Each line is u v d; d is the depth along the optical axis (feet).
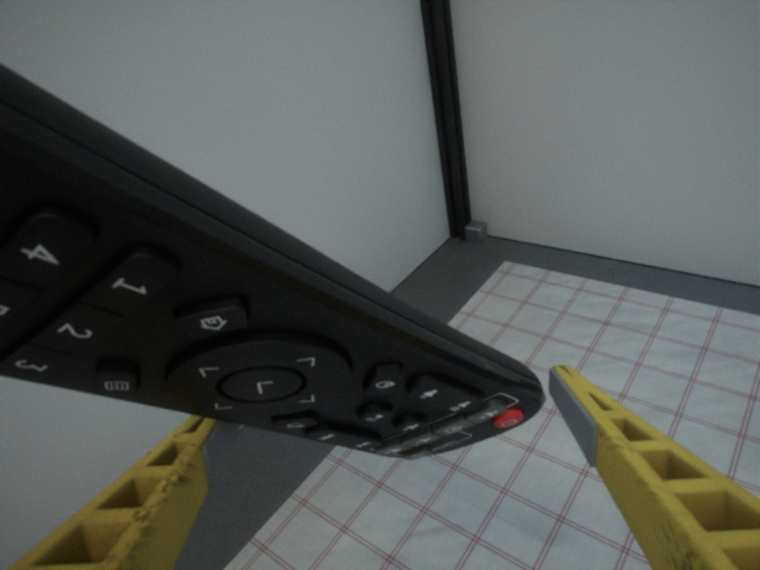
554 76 1.523
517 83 1.601
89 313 0.233
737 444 1.113
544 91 1.565
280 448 1.324
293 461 1.284
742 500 0.273
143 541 0.275
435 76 1.683
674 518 0.263
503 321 1.568
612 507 1.049
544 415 1.262
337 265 0.298
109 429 1.107
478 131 1.773
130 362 0.285
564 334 1.477
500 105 1.674
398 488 1.169
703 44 1.271
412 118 1.677
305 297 0.263
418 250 1.876
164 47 1.019
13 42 0.833
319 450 1.297
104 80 0.948
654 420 1.197
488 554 1.016
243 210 0.252
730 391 1.225
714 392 1.231
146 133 1.029
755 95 1.265
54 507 1.053
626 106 1.451
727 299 1.482
